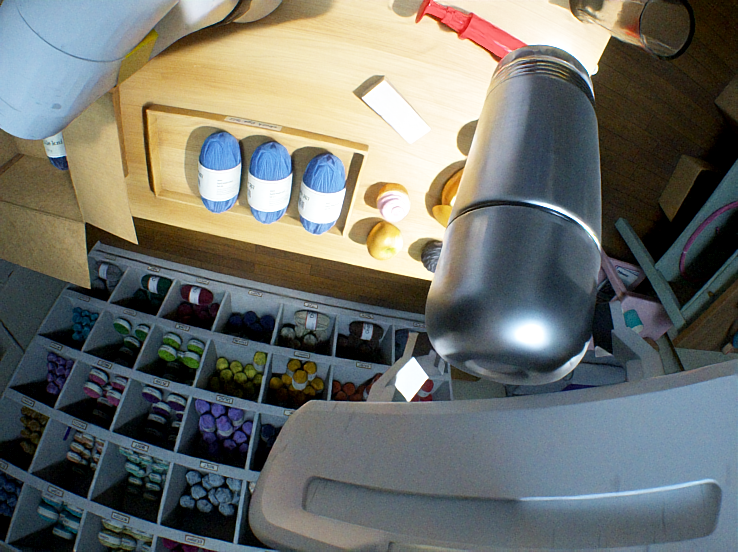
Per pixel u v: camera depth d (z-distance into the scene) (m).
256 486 0.127
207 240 1.758
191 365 1.574
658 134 1.341
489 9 0.444
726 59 1.047
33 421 1.007
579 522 0.076
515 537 0.081
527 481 0.092
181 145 0.578
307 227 0.633
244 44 0.472
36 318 1.505
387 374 0.168
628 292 1.473
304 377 1.664
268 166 0.544
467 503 0.097
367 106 0.553
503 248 0.136
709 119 1.255
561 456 0.093
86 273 0.527
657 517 0.065
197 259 1.851
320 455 0.135
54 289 1.677
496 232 0.142
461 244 0.151
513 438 0.106
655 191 1.552
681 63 1.103
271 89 0.526
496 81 0.218
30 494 0.789
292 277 1.945
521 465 0.097
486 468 0.102
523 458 0.099
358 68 0.510
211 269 1.904
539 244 0.134
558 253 0.133
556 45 0.474
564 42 0.470
